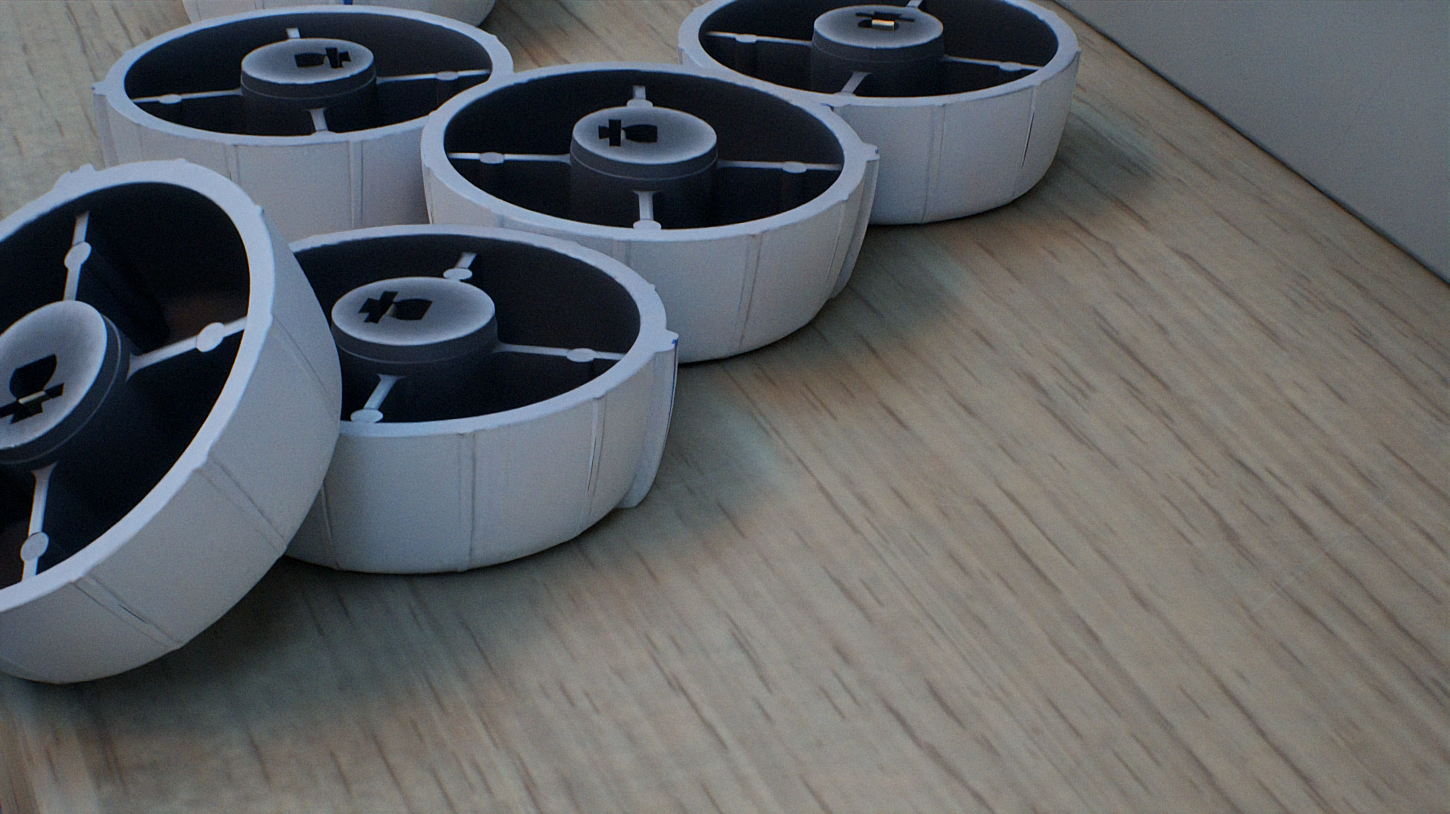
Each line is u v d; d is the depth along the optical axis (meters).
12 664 0.302
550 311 0.368
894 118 0.411
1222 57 0.458
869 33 0.432
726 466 0.358
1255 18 0.446
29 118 0.463
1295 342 0.391
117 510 0.311
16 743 0.308
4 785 0.339
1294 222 0.427
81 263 0.321
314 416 0.304
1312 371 0.383
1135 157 0.449
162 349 0.306
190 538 0.293
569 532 0.337
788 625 0.325
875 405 0.373
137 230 0.328
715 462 0.359
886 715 0.309
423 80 0.426
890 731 0.306
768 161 0.413
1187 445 0.364
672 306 0.373
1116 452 0.362
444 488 0.324
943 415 0.371
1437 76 0.400
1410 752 0.302
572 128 0.416
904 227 0.424
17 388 0.309
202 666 0.316
